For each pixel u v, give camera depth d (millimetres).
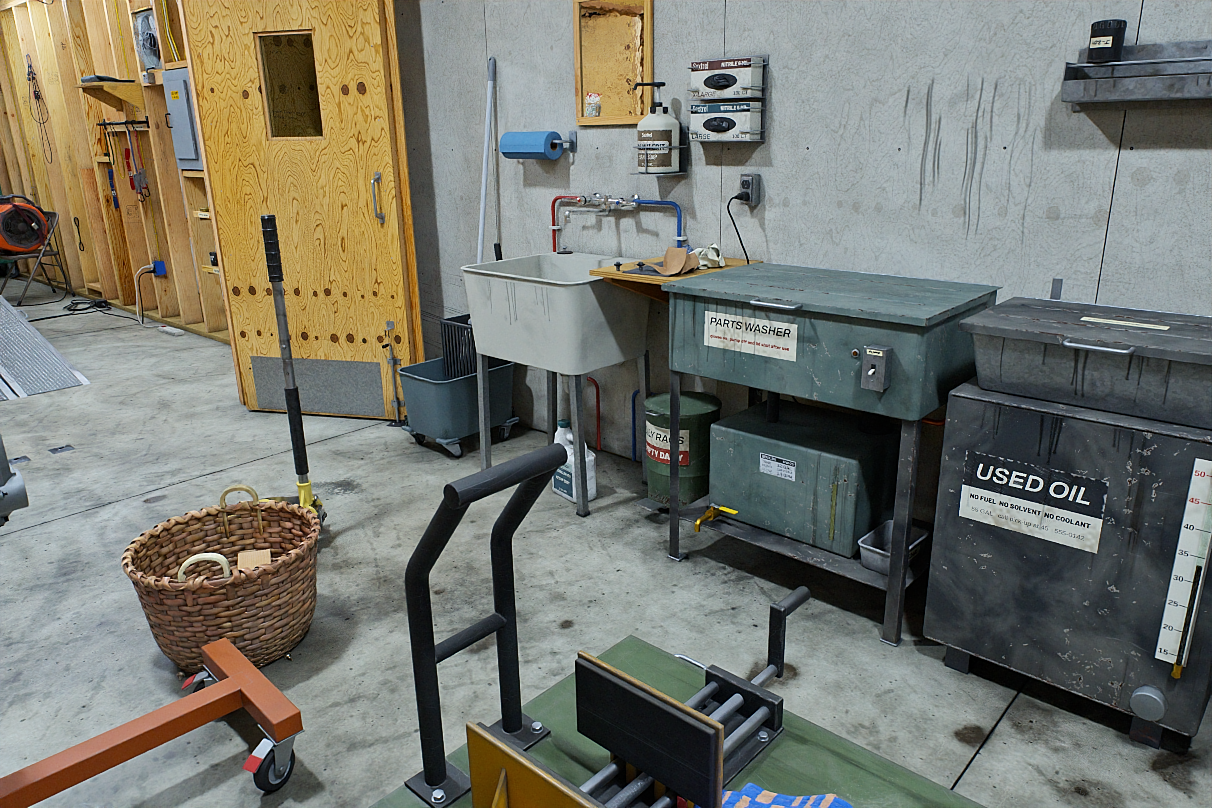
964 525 2049
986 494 1994
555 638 2348
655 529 2978
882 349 2047
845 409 2854
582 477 3048
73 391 4748
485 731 927
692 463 2976
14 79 7481
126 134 6408
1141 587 1814
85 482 3481
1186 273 2120
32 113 7625
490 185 3788
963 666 2161
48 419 4278
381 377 4083
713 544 2863
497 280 3044
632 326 3087
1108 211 2202
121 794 1818
